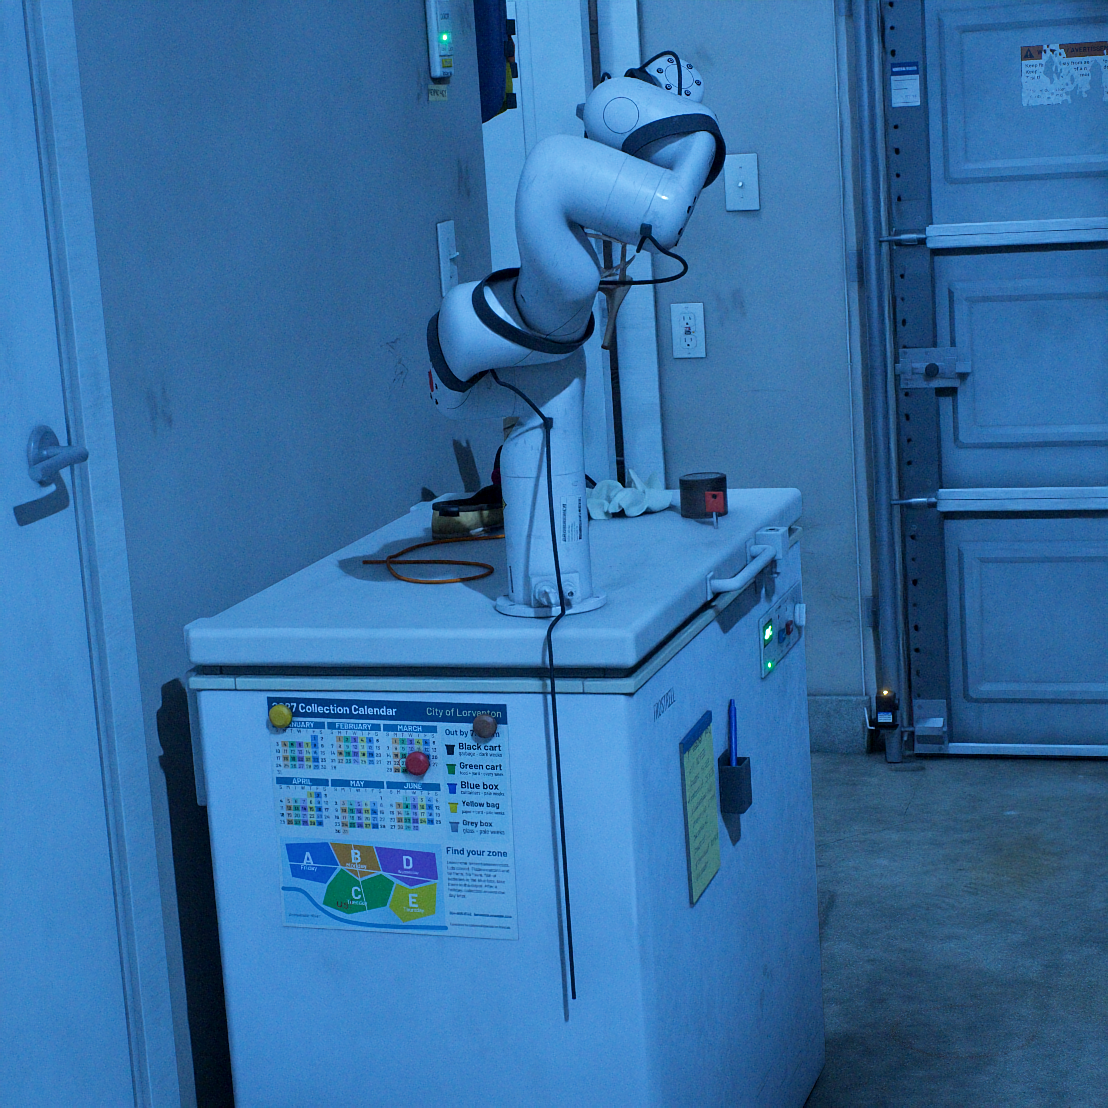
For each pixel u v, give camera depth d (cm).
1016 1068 380.1
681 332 546.5
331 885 298.9
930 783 526.1
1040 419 527.9
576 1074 294.7
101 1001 299.2
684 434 551.3
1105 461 525.8
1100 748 532.8
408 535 347.6
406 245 394.3
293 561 352.6
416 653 289.9
